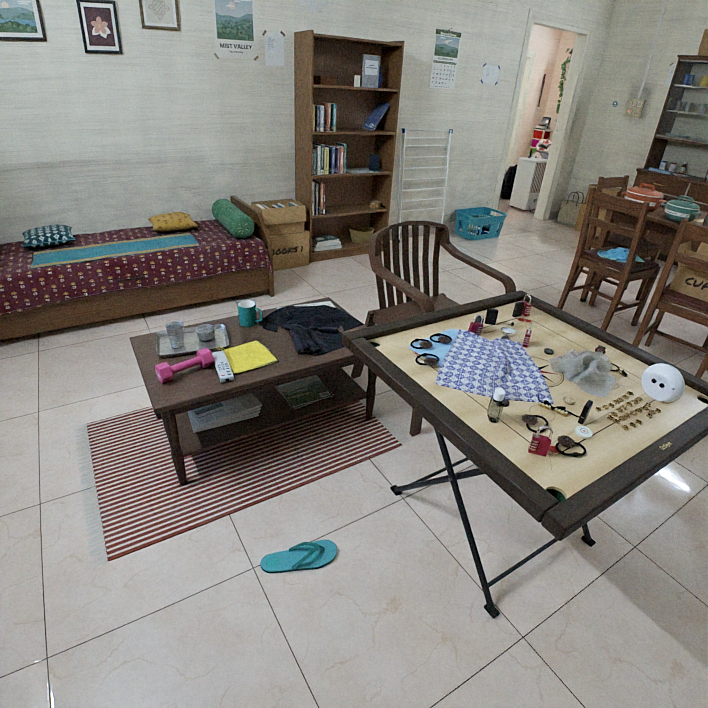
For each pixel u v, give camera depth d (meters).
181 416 1.851
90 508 1.595
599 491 0.897
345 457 1.893
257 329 1.947
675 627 1.320
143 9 2.658
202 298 2.982
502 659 1.235
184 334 1.876
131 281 2.657
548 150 7.557
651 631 1.309
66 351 2.482
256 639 1.252
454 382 1.238
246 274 3.066
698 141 4.045
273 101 3.342
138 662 1.175
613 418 1.131
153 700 1.100
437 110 4.115
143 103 2.916
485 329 1.526
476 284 3.647
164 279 2.760
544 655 1.246
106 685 1.120
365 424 2.082
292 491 1.727
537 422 1.096
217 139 3.269
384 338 1.435
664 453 1.003
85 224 3.081
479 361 1.332
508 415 1.129
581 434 1.066
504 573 1.391
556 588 1.428
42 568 1.384
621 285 2.795
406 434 2.044
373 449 1.943
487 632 1.300
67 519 1.550
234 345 1.823
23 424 1.952
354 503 1.694
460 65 4.008
